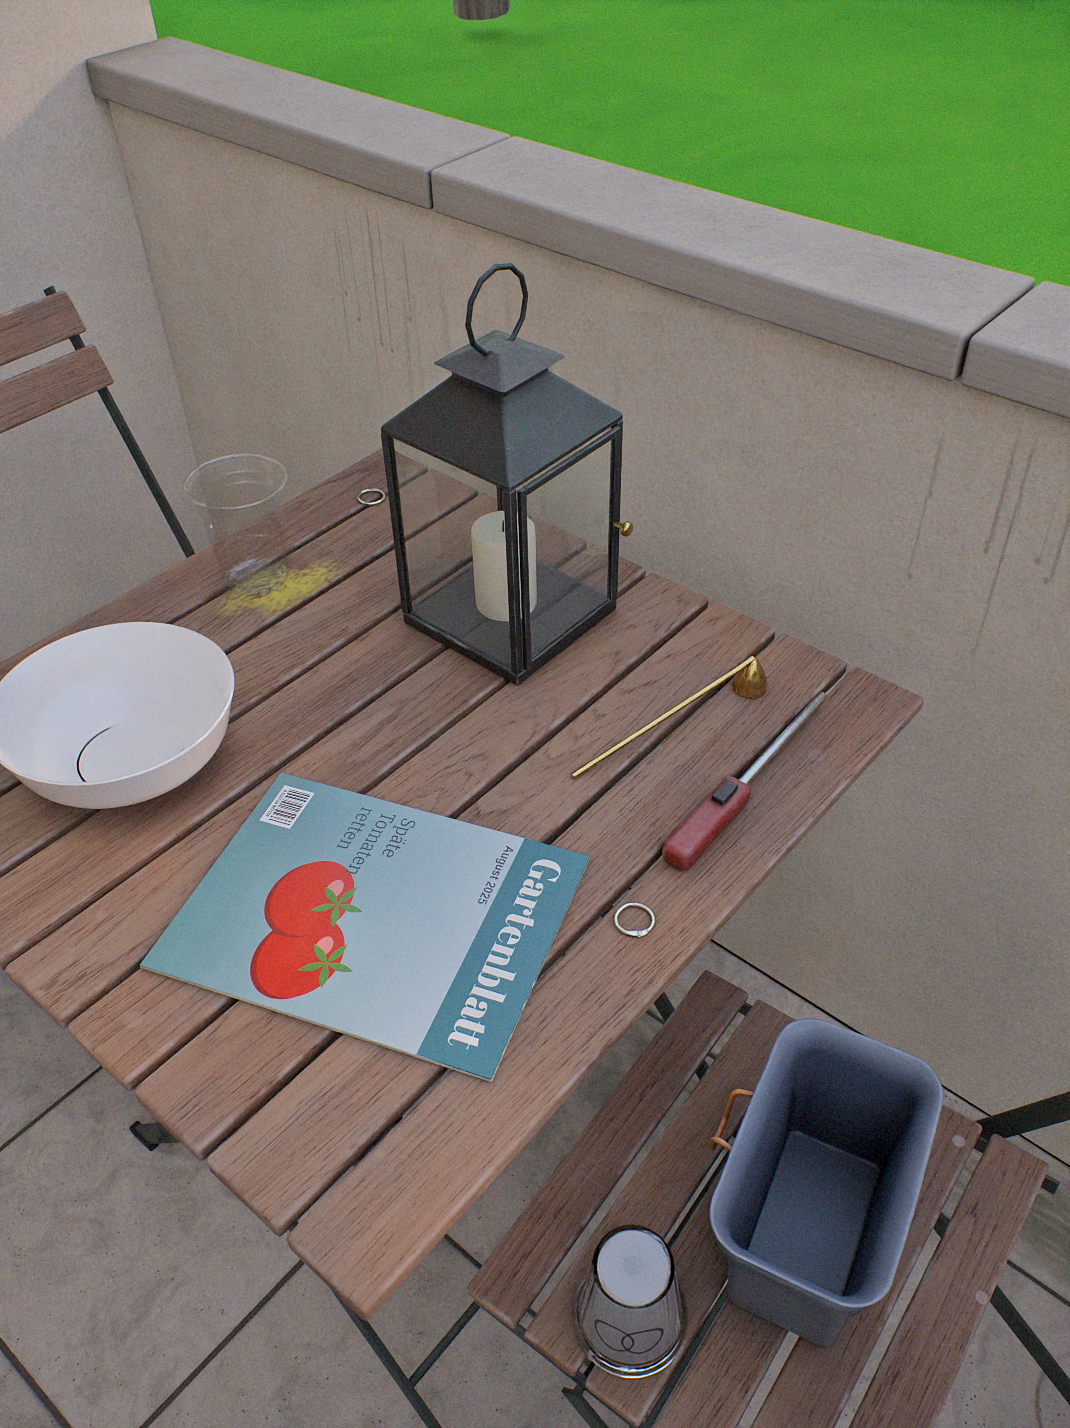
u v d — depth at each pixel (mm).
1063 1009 1405
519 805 1028
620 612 1216
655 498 1395
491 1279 1006
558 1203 1051
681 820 1013
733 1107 1113
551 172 1318
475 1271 1462
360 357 1613
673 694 1126
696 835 971
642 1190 1058
